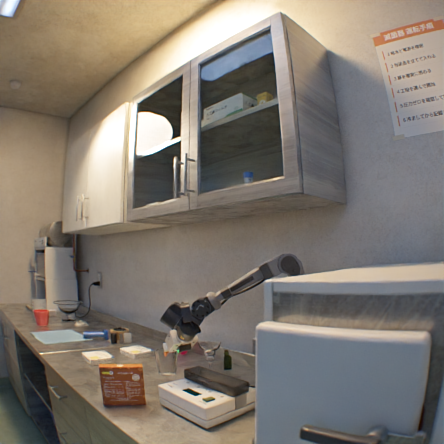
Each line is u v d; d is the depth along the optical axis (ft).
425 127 2.938
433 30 2.762
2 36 5.352
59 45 6.278
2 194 8.720
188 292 5.387
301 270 3.013
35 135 9.604
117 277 7.120
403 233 3.099
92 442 2.980
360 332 1.306
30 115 9.467
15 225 8.977
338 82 3.704
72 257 7.823
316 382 1.388
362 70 3.468
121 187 5.169
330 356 1.358
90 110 9.153
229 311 4.731
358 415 1.210
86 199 6.172
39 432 5.752
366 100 3.443
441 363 1.110
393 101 3.198
